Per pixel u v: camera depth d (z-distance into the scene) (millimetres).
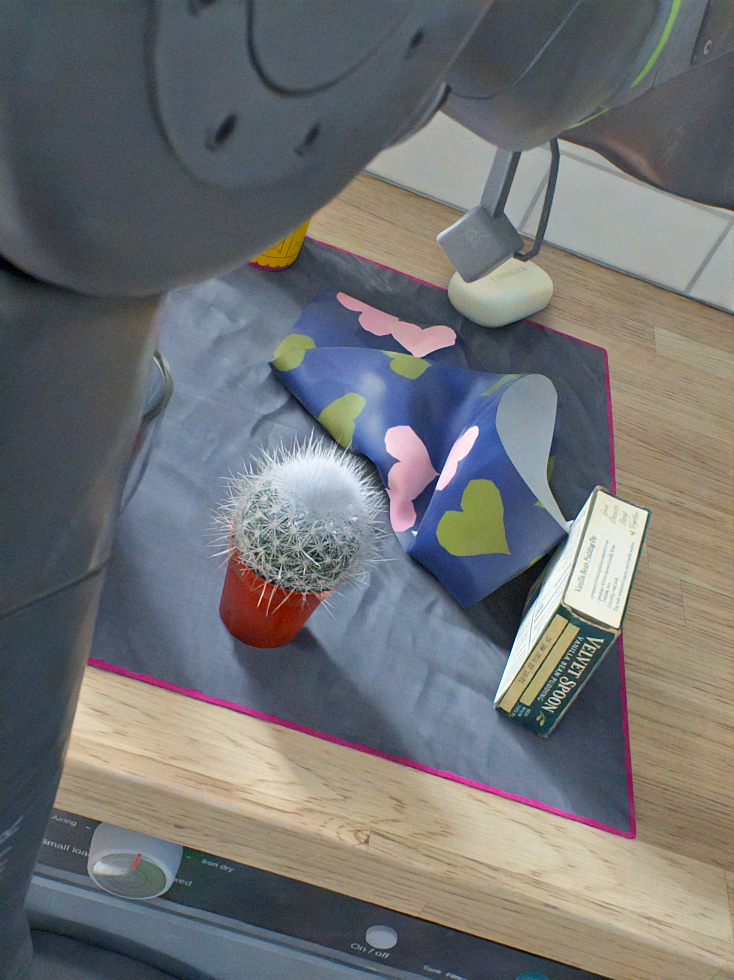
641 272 1126
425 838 650
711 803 733
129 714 640
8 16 111
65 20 115
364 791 656
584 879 666
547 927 656
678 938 662
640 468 935
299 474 641
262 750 652
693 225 1094
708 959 660
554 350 1004
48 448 181
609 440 944
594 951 665
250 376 853
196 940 816
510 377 837
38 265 141
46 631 223
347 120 166
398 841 643
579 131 492
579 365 1001
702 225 1093
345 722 681
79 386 177
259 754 650
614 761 728
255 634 685
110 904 801
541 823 681
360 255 1004
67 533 205
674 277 1126
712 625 841
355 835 637
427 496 806
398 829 648
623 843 691
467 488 748
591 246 1115
